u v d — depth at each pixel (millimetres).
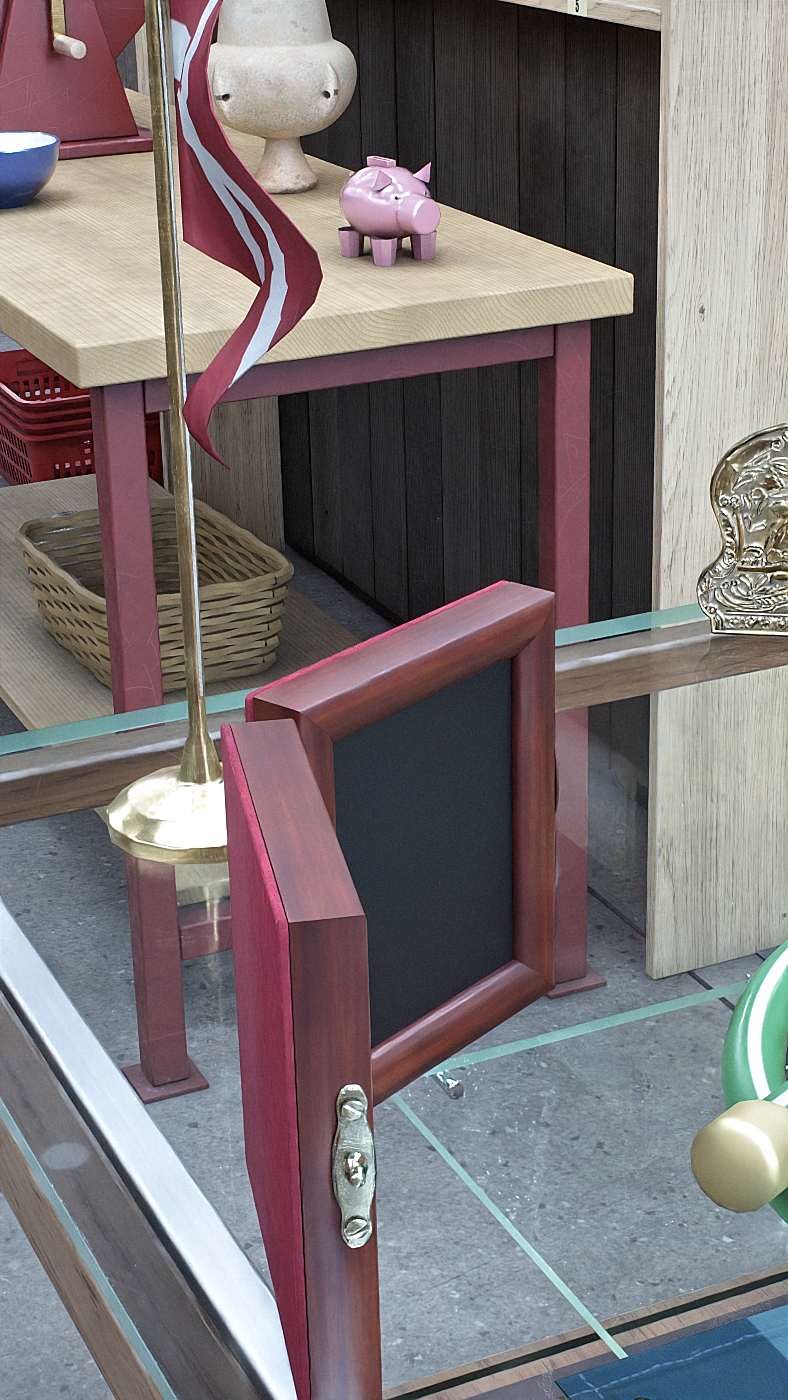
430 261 2359
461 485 3296
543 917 704
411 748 644
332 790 613
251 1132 607
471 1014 687
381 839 642
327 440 3717
